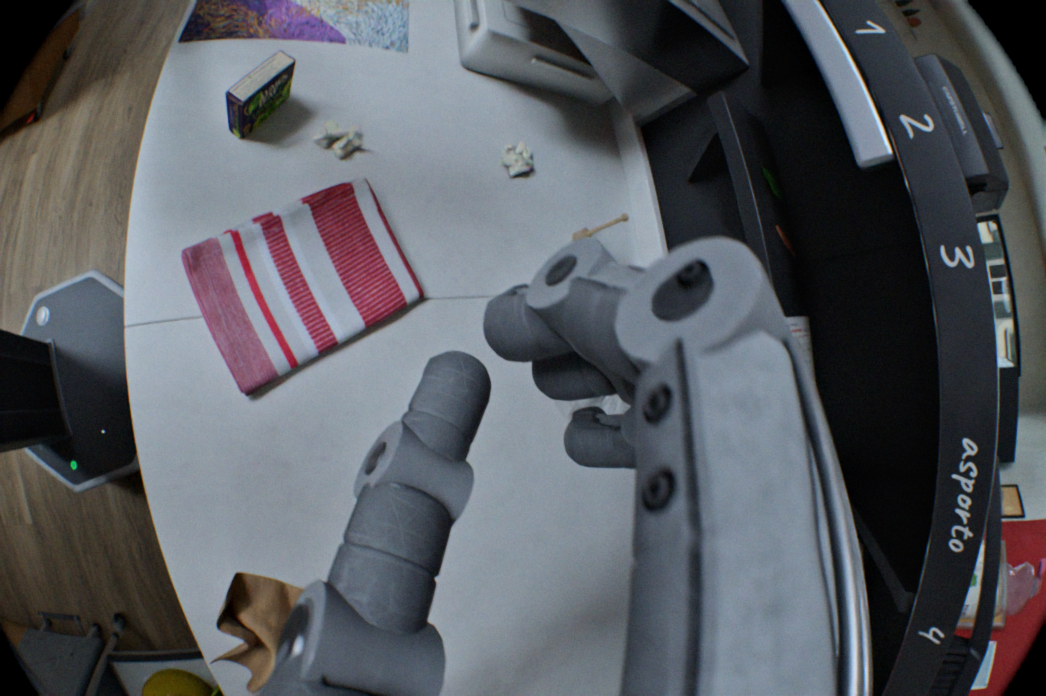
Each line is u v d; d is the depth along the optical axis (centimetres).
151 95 83.8
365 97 44.1
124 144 80.8
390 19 45.6
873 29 14.2
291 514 37.9
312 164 40.6
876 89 16.1
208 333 34.4
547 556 55.4
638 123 65.2
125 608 75.2
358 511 6.6
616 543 63.1
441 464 7.6
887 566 23.0
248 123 34.1
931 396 34.1
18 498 55.4
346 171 42.9
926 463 34.7
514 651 51.4
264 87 31.3
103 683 47.4
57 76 50.5
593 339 5.3
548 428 56.7
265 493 36.6
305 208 38.8
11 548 47.8
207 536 32.6
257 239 36.4
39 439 46.0
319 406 40.6
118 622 69.0
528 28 47.1
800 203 46.1
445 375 8.5
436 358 9.0
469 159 52.2
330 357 41.5
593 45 45.4
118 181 81.4
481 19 44.7
